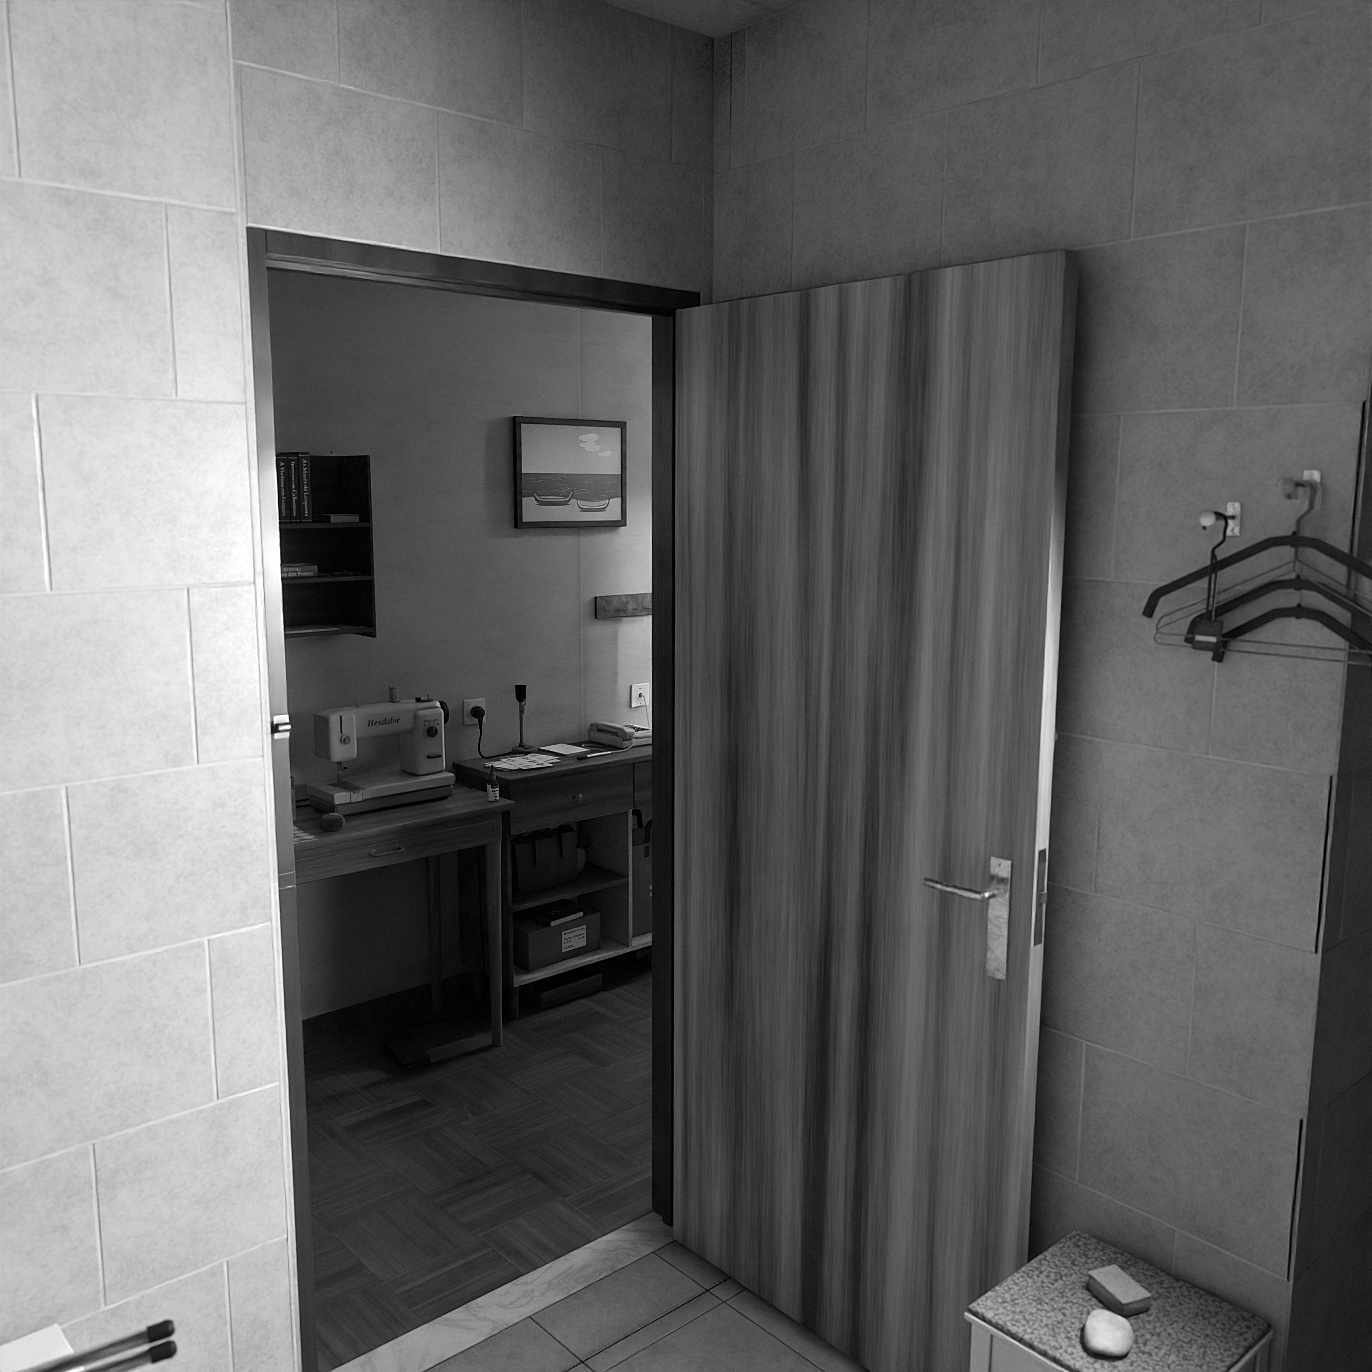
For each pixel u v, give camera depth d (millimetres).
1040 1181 2172
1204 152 1782
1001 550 1982
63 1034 1699
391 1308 2573
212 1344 1900
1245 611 1805
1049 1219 2166
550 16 2221
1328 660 1688
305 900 3763
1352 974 1868
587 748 4224
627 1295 2618
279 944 2088
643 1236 2825
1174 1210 1986
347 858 3336
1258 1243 1888
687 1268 2710
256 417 1960
